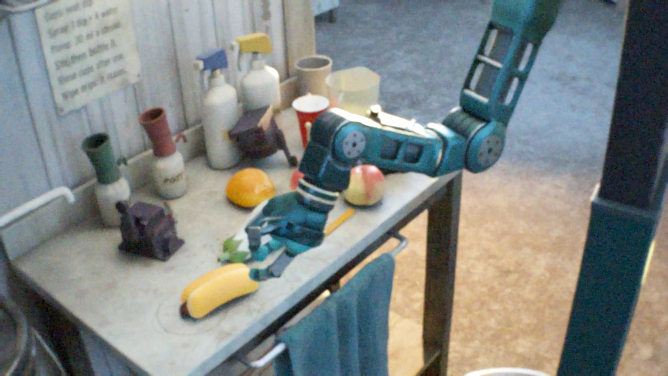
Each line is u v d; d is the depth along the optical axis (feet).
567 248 8.788
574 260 8.574
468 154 3.548
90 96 4.394
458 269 8.540
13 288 4.366
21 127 4.066
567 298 7.983
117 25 4.376
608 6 17.252
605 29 15.734
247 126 4.817
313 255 4.180
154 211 4.136
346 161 3.131
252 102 5.074
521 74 3.516
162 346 3.560
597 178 10.182
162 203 4.719
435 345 6.312
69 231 4.472
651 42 3.012
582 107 12.217
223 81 4.820
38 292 4.070
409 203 4.649
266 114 4.921
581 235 9.007
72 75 4.231
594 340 3.957
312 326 3.998
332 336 4.121
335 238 4.316
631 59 3.104
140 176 4.866
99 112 4.504
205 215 4.578
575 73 13.521
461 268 8.554
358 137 3.103
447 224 5.546
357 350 4.447
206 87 4.702
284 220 3.182
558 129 11.527
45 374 4.792
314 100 5.237
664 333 7.373
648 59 3.059
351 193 4.500
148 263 4.161
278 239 3.215
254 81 5.006
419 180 4.847
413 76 13.539
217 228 4.449
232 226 4.462
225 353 3.596
